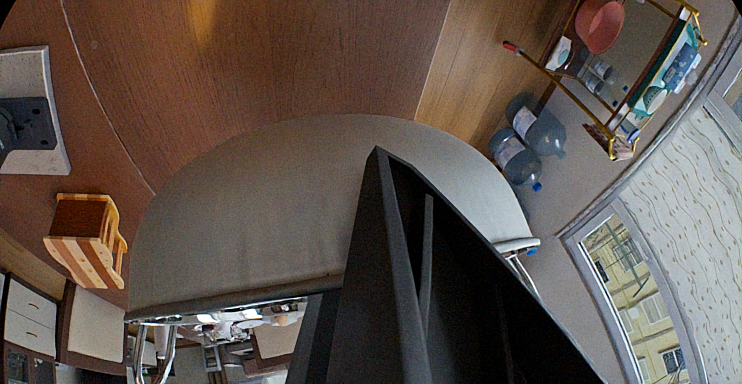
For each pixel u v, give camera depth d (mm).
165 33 178
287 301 276
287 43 247
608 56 1009
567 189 1572
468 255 57
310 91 311
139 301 66
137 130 245
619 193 1210
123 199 312
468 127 1651
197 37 199
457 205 77
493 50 1170
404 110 389
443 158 85
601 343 1355
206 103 266
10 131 102
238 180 68
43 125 140
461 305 52
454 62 1186
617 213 1228
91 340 551
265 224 62
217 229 63
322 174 69
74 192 249
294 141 76
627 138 752
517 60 1260
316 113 343
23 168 153
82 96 169
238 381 3824
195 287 58
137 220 359
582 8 728
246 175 69
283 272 58
